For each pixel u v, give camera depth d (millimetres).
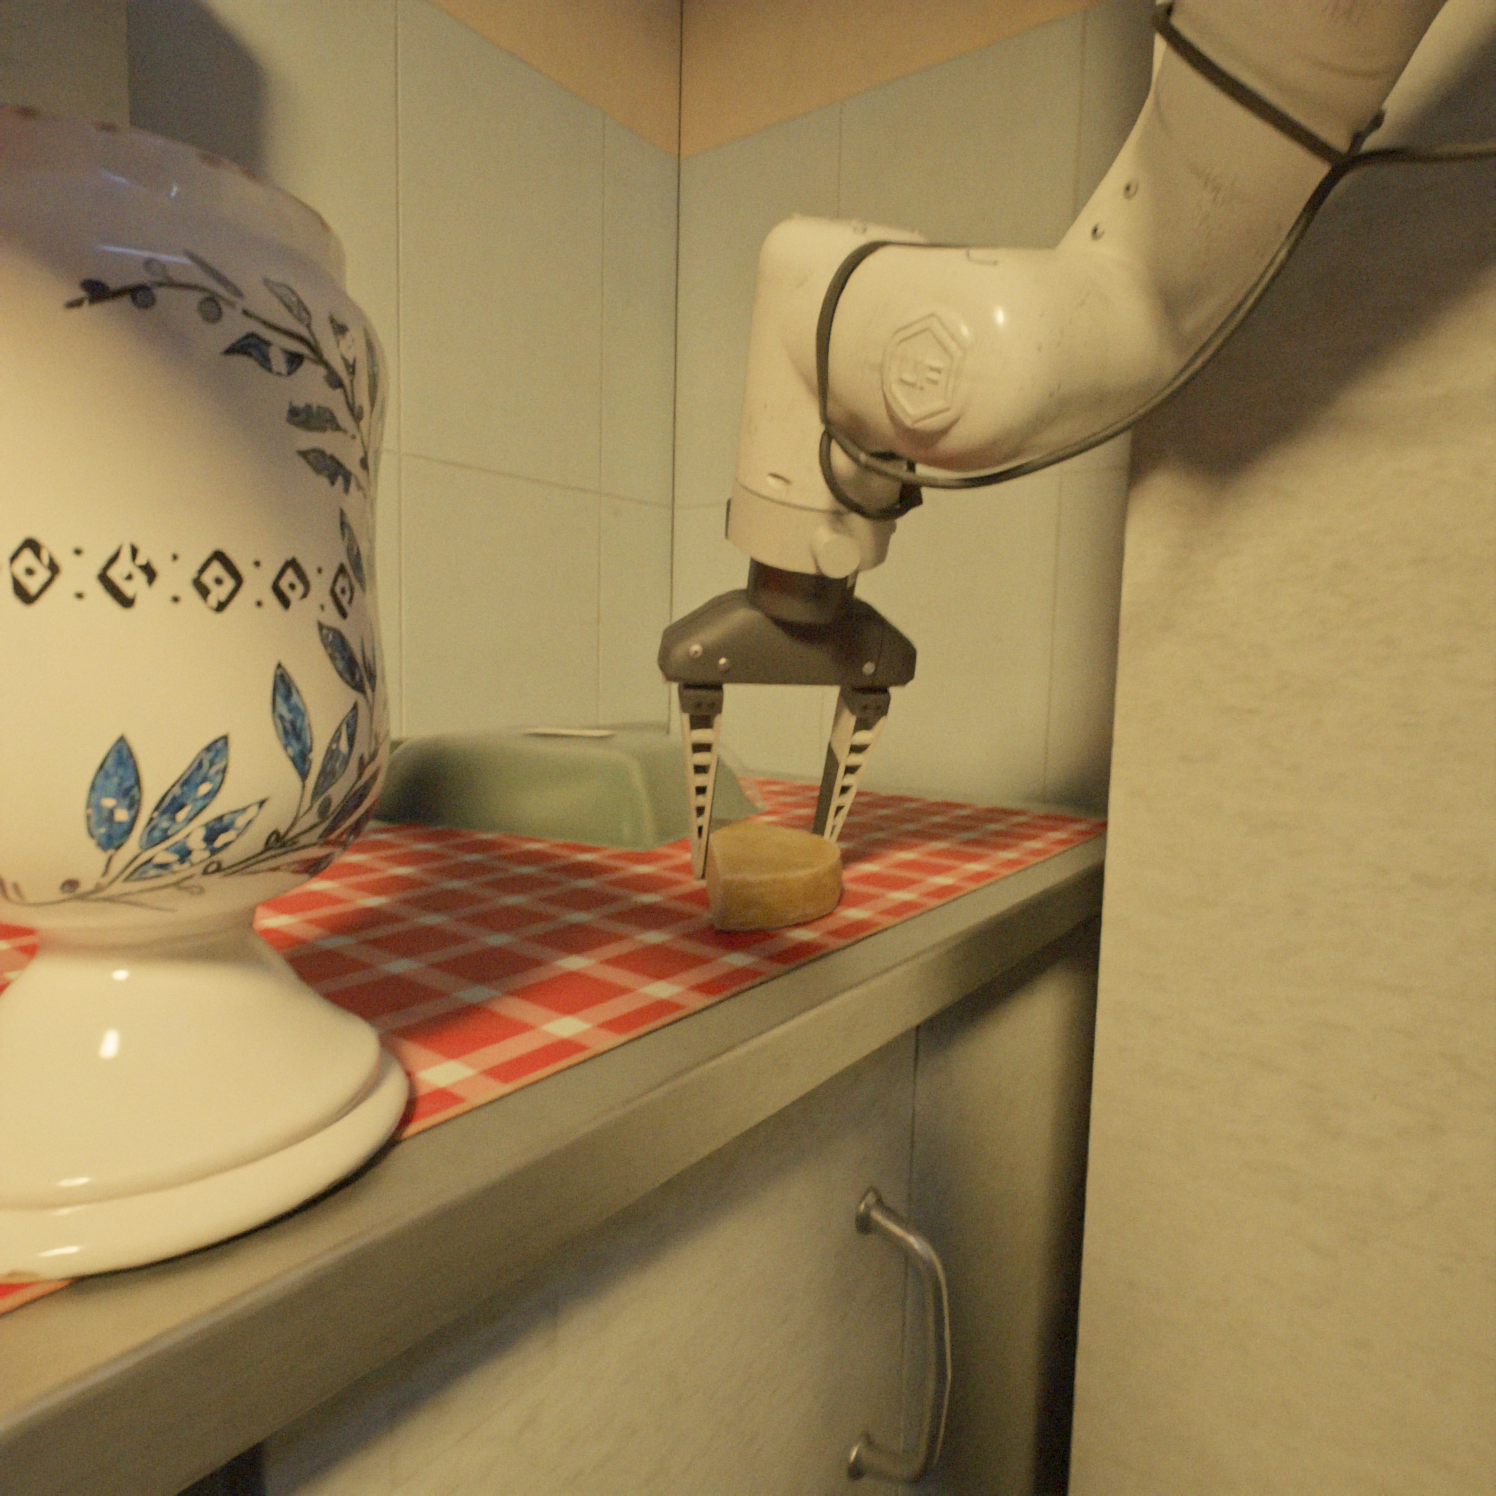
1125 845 458
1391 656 391
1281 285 407
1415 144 377
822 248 361
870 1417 489
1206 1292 448
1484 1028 380
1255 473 417
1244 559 421
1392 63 271
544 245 984
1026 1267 663
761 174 1063
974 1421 605
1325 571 403
